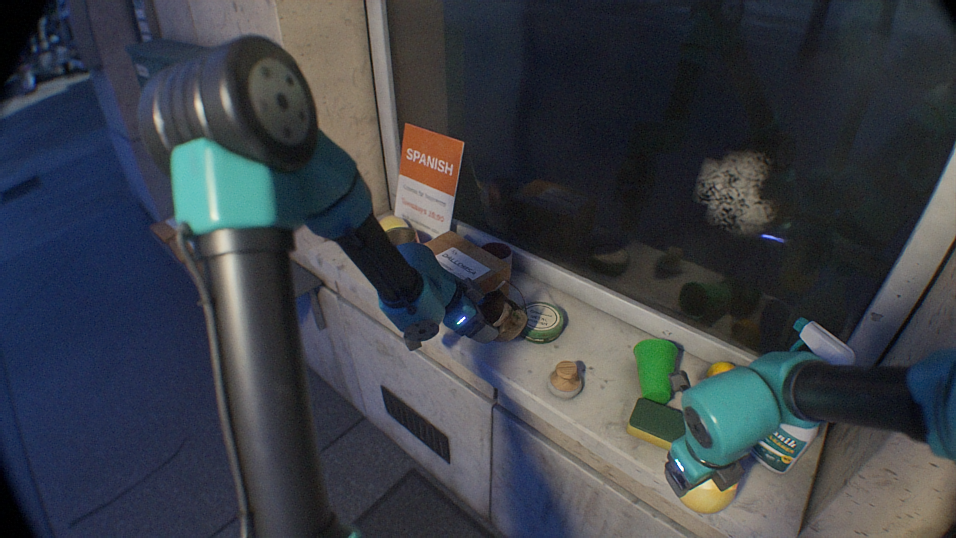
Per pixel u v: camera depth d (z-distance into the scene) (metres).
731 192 1.700
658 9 1.553
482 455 1.238
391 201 1.392
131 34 2.234
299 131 0.365
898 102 1.524
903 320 0.639
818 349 0.609
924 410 0.282
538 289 1.107
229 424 0.333
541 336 0.943
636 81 1.736
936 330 0.506
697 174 1.755
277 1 0.908
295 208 0.359
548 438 1.011
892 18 1.405
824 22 1.568
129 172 2.862
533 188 2.326
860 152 1.695
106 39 2.143
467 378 1.112
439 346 0.995
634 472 0.761
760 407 0.454
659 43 1.611
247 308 0.334
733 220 1.746
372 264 0.542
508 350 0.944
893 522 0.544
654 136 1.795
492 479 1.267
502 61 1.977
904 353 0.594
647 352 0.855
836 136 1.729
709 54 1.520
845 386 0.364
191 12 1.184
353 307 1.351
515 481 1.180
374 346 1.367
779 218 2.037
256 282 0.337
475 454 1.265
